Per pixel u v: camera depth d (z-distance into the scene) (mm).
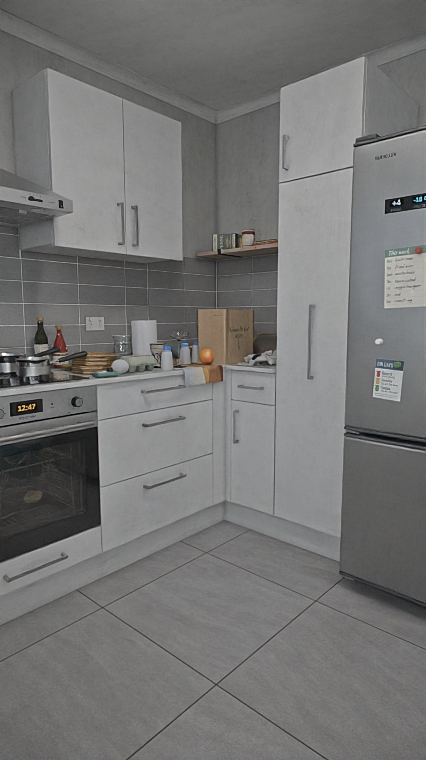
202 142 3105
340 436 2127
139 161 2359
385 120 2077
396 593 1855
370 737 1308
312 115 2069
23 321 2316
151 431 2193
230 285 3223
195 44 2349
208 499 2527
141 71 2605
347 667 1570
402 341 1745
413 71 2339
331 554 2274
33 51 2249
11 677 1529
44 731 1329
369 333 1825
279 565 2217
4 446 1691
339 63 2526
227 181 3166
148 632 1746
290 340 2253
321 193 2075
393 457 1809
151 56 2456
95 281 2593
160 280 2931
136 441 2133
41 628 1770
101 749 1273
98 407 1969
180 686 1490
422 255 1669
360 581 1953
